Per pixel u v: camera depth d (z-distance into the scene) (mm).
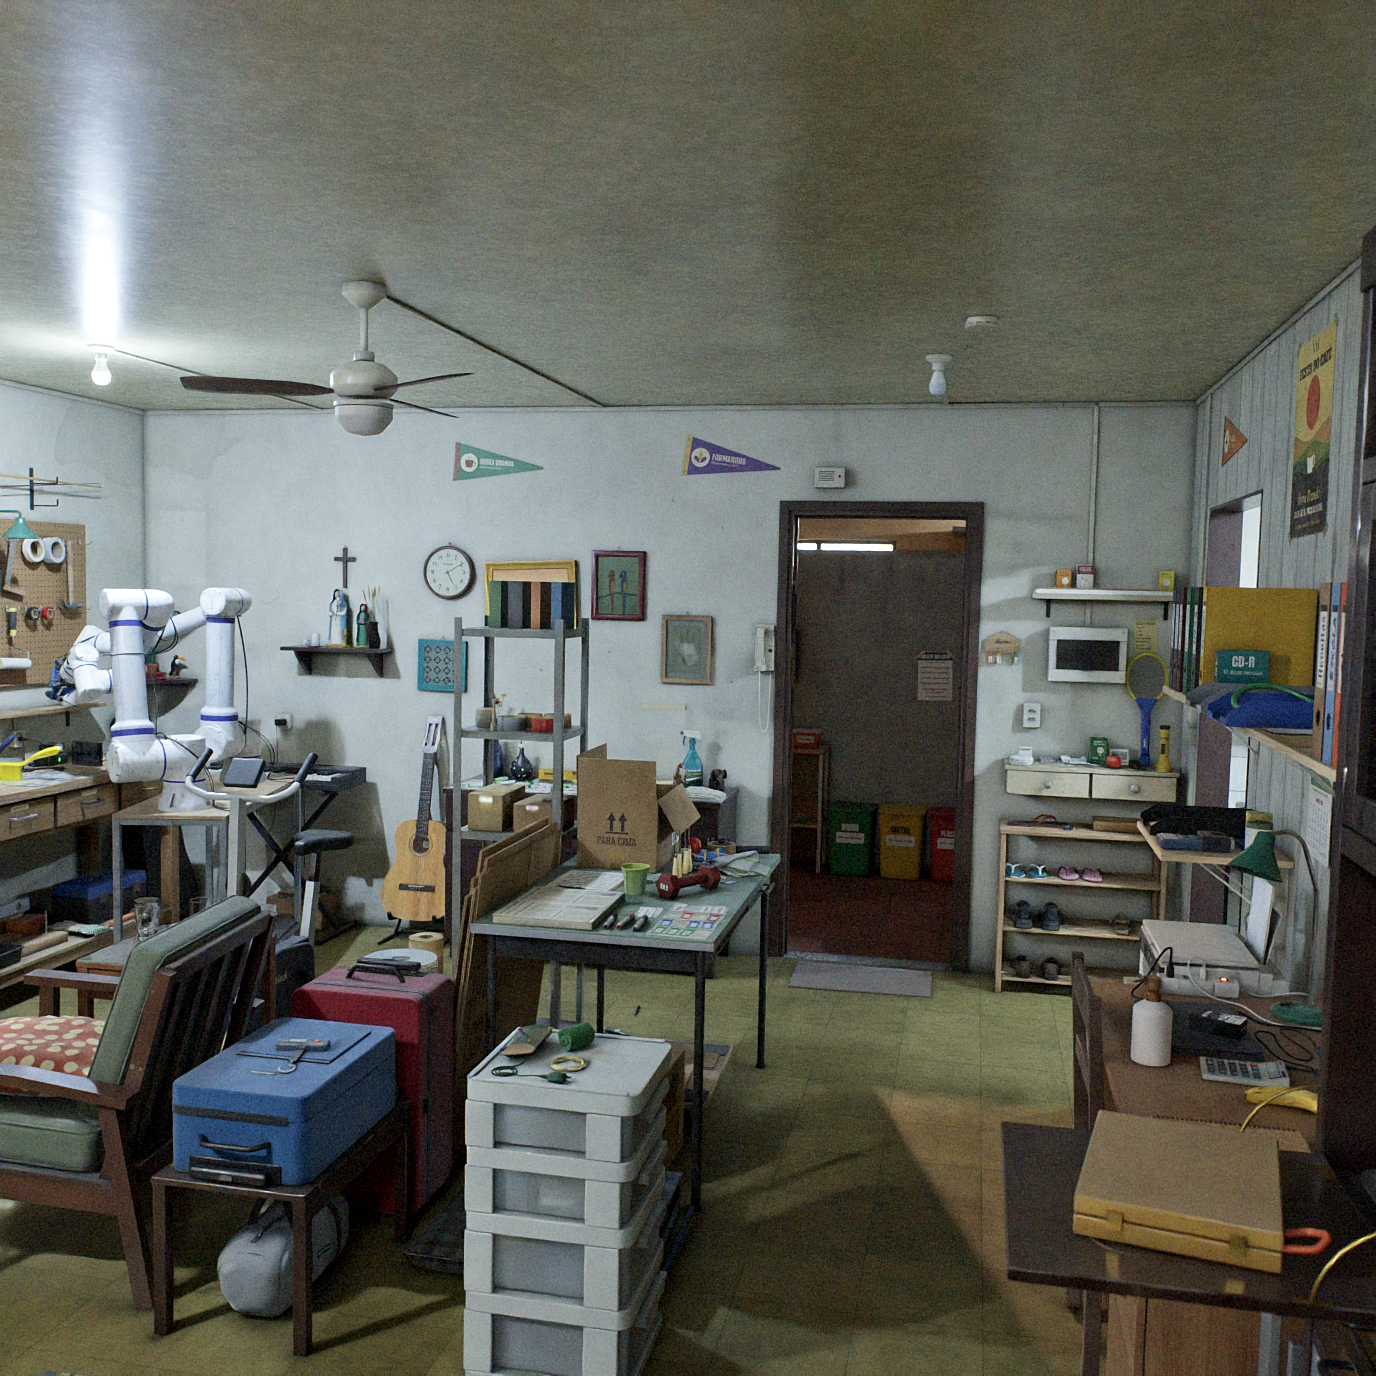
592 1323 2794
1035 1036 5197
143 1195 3706
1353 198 2793
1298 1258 1598
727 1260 3414
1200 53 2067
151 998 3126
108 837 6604
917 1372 2940
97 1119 3183
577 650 6357
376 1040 3322
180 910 6676
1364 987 1879
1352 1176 1875
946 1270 3386
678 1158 4018
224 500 6697
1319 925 3438
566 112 2382
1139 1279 1541
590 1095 2759
